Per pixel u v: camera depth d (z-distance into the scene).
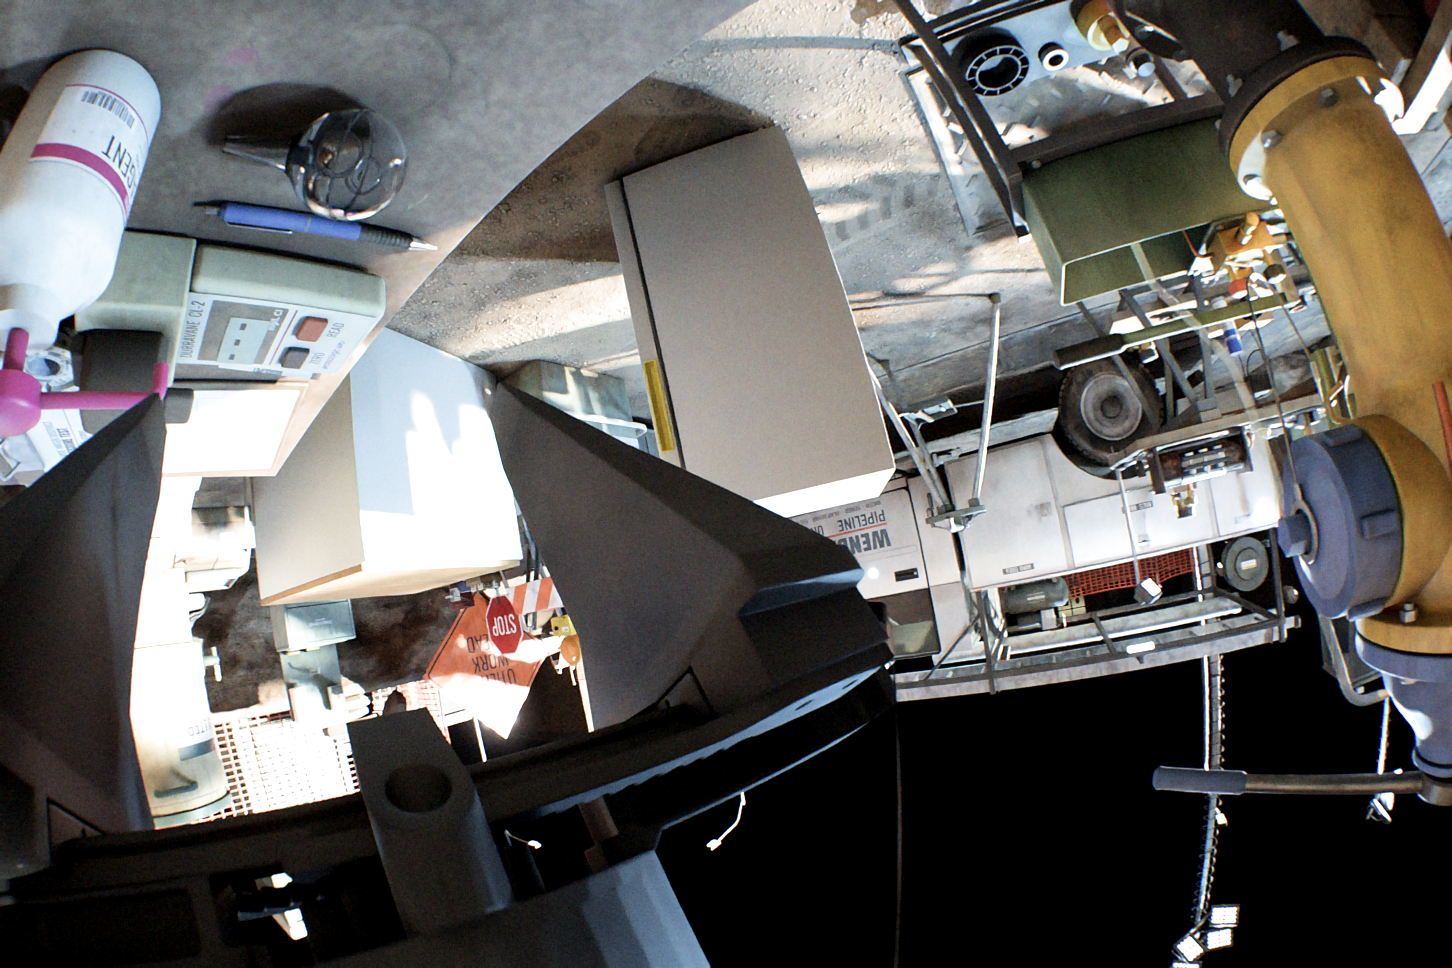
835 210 1.414
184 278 0.199
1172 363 1.382
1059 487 3.236
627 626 0.097
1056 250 0.590
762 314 1.050
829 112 1.006
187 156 0.155
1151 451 1.483
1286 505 0.344
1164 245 0.587
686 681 0.086
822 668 0.077
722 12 0.167
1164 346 1.392
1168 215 0.465
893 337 2.483
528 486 0.112
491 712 4.360
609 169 1.132
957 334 2.519
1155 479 1.525
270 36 0.121
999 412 4.521
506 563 2.010
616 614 0.098
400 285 0.324
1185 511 1.692
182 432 0.395
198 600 1.546
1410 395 0.162
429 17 0.142
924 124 1.038
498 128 0.216
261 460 0.522
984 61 0.612
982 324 2.407
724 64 0.849
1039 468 3.300
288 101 0.156
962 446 6.115
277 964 0.056
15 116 0.073
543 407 0.108
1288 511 0.342
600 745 0.078
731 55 0.826
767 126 1.048
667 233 1.115
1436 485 0.142
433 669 4.040
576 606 0.108
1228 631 2.502
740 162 1.058
